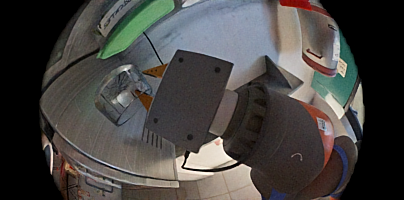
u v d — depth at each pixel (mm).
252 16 231
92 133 89
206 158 1180
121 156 127
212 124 95
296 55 386
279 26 251
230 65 85
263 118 70
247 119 72
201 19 238
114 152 118
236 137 78
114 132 137
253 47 346
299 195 54
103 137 109
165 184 181
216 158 1290
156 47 277
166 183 185
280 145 59
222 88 86
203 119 88
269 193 73
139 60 288
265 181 85
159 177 179
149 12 87
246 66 416
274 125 62
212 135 411
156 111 95
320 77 426
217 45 324
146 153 189
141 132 209
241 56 374
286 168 60
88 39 53
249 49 352
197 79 89
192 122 90
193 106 90
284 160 60
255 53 370
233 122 85
